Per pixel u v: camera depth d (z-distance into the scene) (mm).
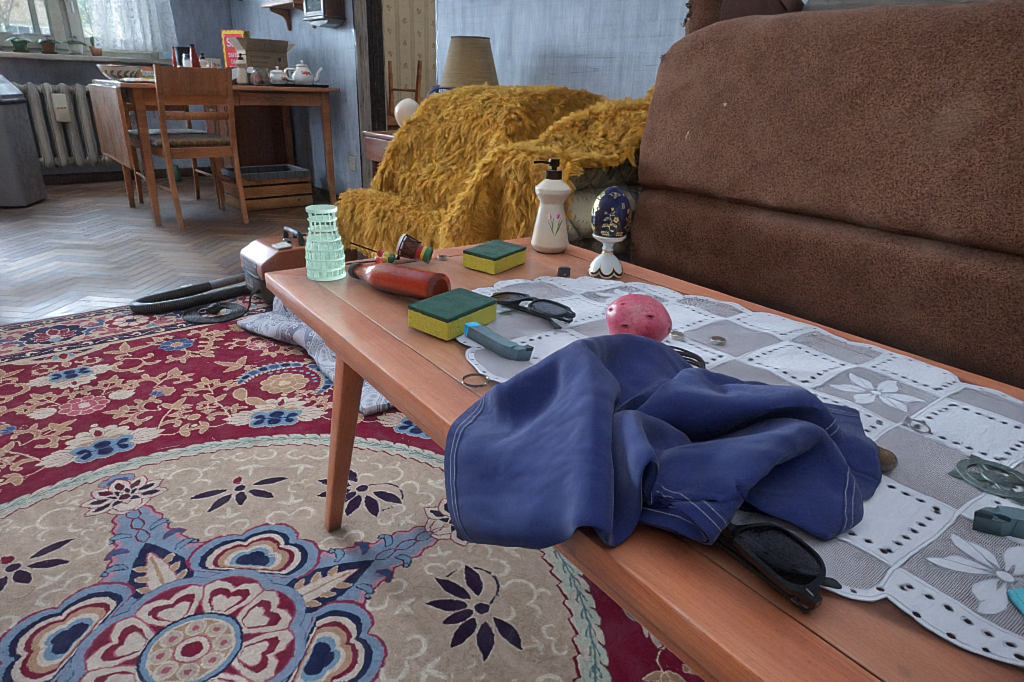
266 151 4575
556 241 1210
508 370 715
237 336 2087
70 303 2343
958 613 398
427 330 806
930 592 413
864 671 359
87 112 4581
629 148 1559
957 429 621
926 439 605
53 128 4489
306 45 4216
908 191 1031
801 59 1171
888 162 1054
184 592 1053
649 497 445
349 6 3689
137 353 1934
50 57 4369
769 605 403
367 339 790
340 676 916
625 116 1620
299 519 1237
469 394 661
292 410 1638
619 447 476
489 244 1139
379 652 956
